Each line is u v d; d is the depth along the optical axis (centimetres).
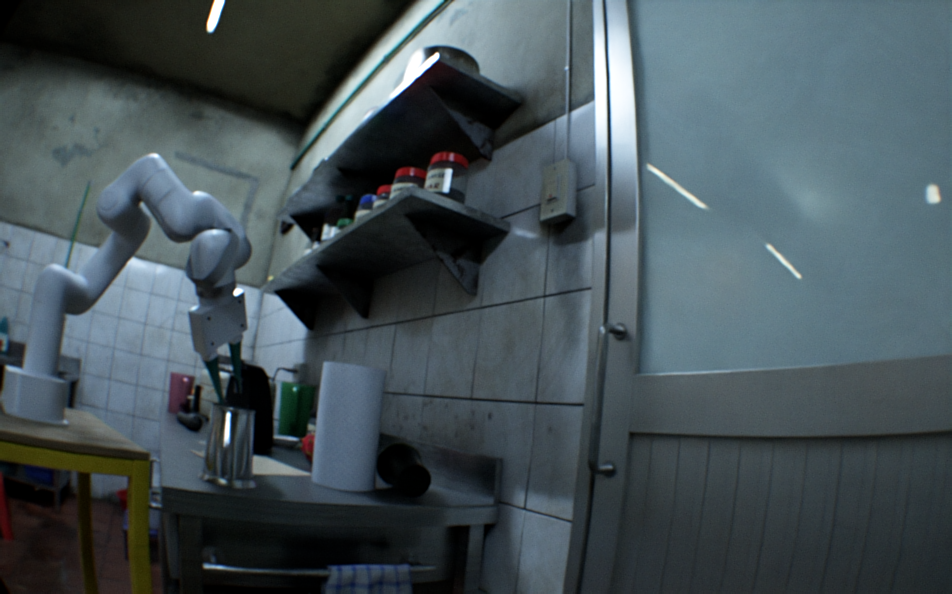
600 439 77.1
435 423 114.8
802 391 52.6
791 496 50.9
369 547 77.7
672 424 67.3
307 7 218.5
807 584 45.1
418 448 113.6
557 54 107.5
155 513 177.0
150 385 258.6
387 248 126.4
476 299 112.1
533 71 113.8
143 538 60.6
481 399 103.5
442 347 119.1
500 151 117.5
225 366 153.7
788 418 53.4
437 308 124.7
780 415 54.4
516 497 88.5
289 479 83.1
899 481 39.7
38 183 210.9
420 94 113.7
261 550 65.9
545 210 94.5
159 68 256.4
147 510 62.6
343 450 84.1
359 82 244.2
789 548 48.8
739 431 58.6
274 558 67.0
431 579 84.2
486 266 111.7
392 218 105.5
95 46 216.9
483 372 104.5
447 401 112.8
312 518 67.7
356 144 140.0
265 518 63.1
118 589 128.1
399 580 68.6
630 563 67.3
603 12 96.7
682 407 66.6
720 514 58.4
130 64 245.5
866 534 41.1
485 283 110.6
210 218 76.4
